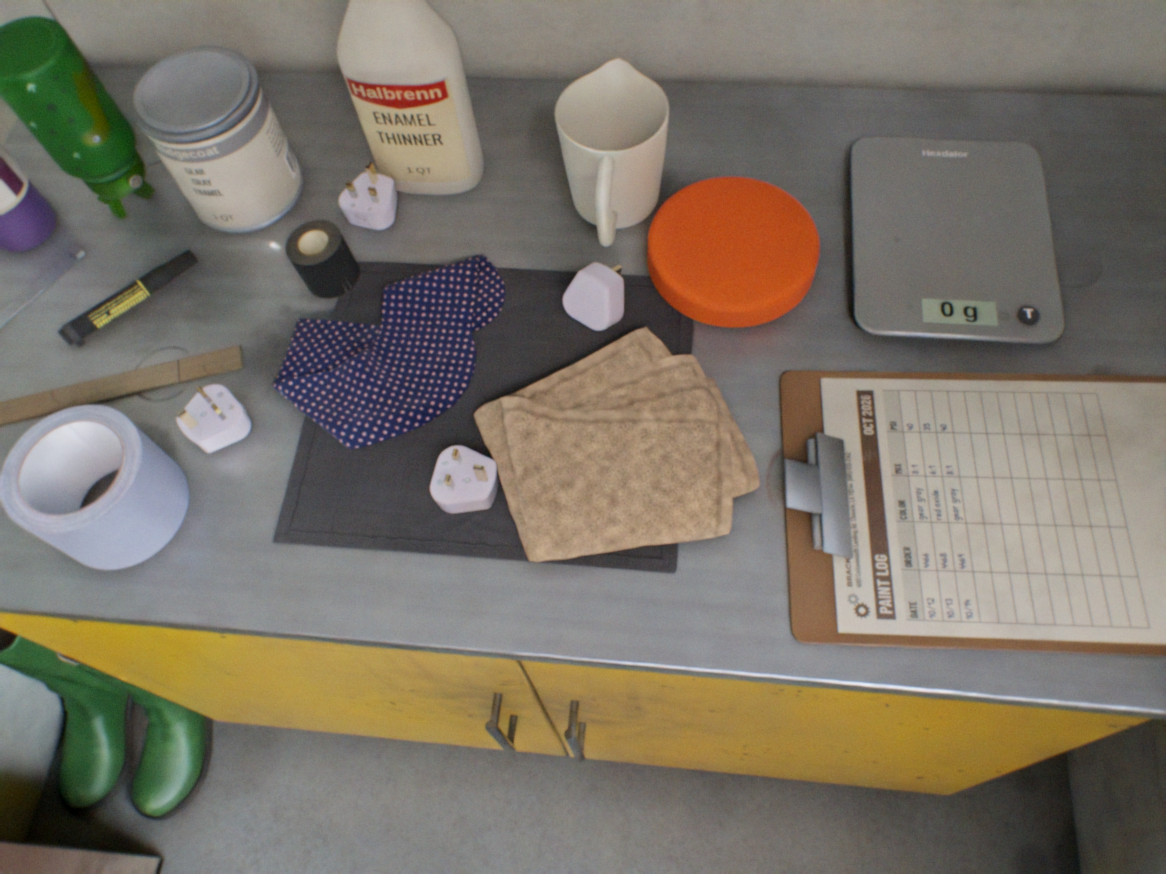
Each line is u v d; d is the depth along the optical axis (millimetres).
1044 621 659
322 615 697
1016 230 799
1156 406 730
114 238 879
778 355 777
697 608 683
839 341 780
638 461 701
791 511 709
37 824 1504
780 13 860
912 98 900
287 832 1476
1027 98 891
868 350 774
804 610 674
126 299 824
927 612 666
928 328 759
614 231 810
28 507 664
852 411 744
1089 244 810
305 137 925
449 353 792
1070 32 846
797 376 763
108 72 985
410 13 717
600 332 796
